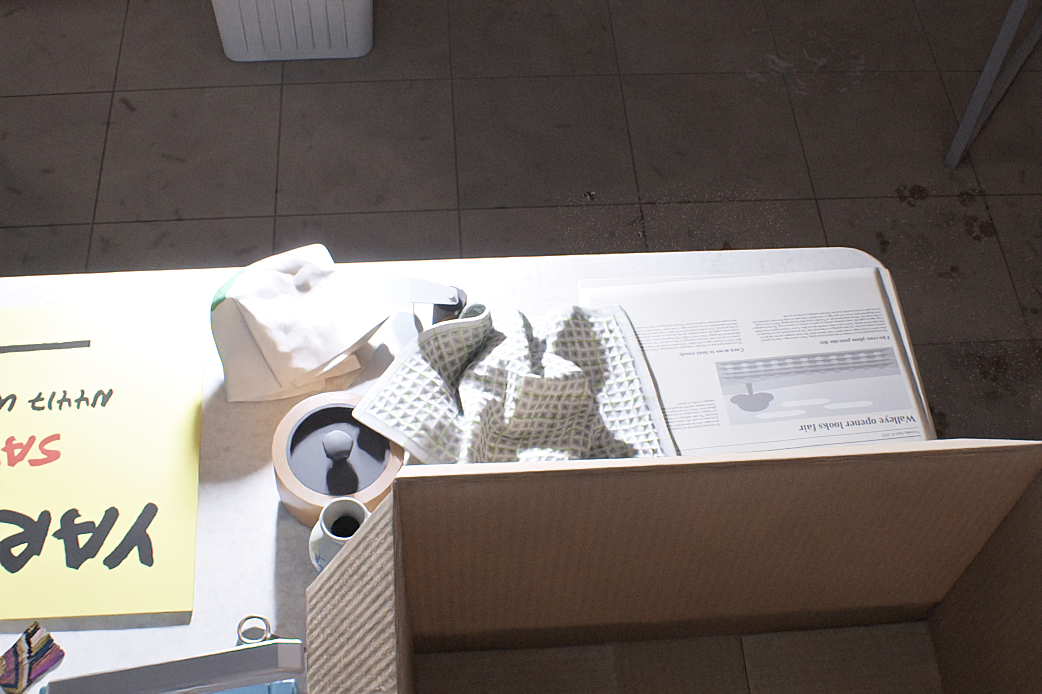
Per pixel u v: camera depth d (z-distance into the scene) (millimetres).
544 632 974
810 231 2196
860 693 981
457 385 1115
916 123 2349
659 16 2475
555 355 1108
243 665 835
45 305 1156
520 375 1053
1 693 961
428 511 793
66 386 1110
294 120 2290
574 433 1047
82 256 2108
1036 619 821
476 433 1026
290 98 2319
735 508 820
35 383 1110
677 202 2219
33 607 997
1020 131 2351
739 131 2317
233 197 2188
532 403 1055
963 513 857
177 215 2163
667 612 959
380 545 758
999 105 2385
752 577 915
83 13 2427
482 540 833
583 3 2487
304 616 1009
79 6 2437
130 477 1064
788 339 1154
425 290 1112
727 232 2188
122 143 2247
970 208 2241
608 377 1121
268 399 1110
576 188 2228
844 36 2468
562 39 2429
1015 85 2418
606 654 995
